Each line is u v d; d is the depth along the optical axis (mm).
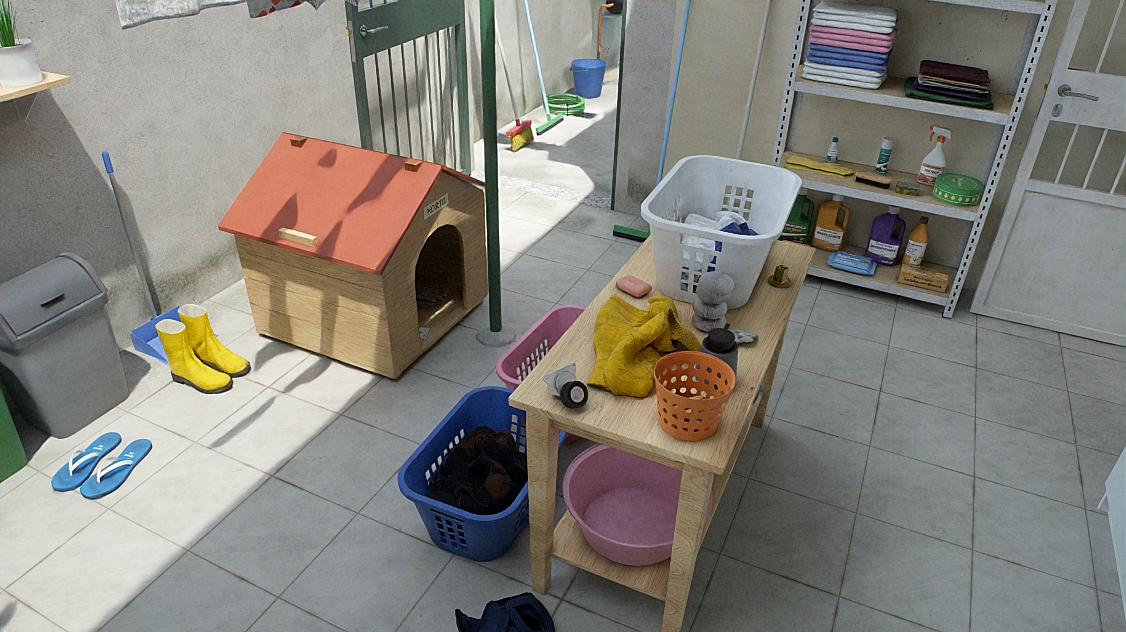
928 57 3193
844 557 2213
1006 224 3154
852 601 2082
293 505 2331
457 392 2830
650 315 1845
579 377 1770
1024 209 3112
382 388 2838
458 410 2363
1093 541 2273
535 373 1779
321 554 2175
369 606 2032
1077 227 3060
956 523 2332
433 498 2200
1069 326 3251
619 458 2185
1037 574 2165
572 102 5879
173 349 2731
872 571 2171
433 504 2021
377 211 2648
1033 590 2117
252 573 2109
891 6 3161
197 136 3067
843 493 2435
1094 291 3153
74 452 2420
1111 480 2298
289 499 2351
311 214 2707
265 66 3297
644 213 1958
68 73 2510
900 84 3177
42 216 2556
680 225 1900
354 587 2082
